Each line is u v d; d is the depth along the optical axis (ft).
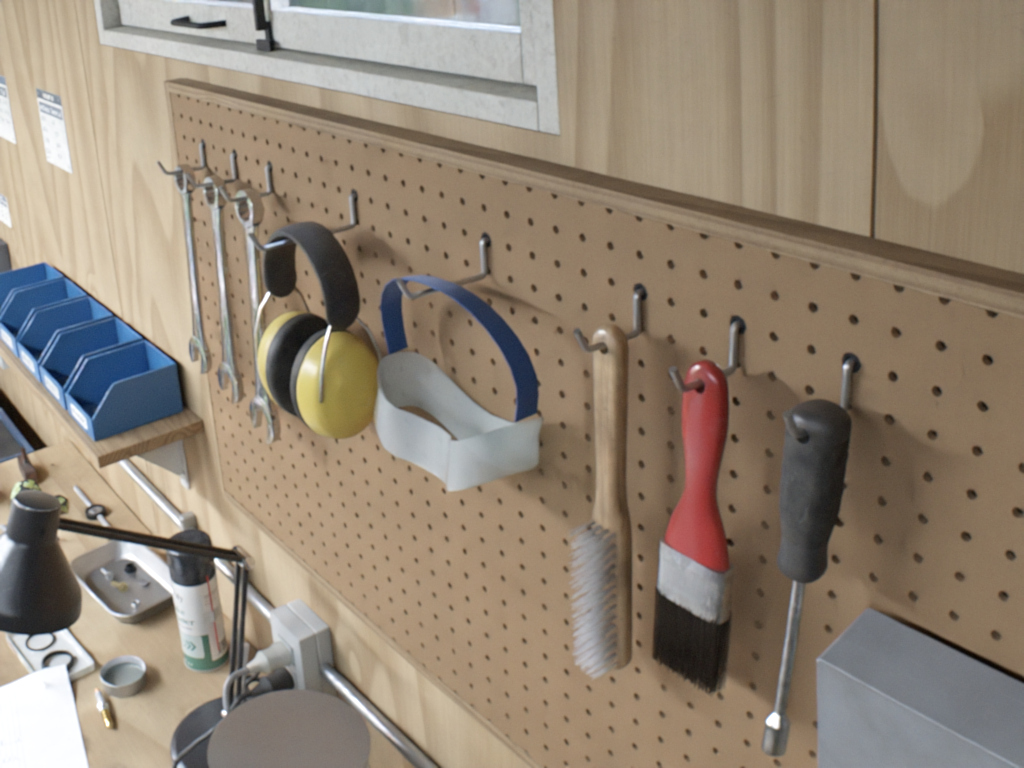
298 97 3.504
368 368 3.047
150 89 4.590
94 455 4.651
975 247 1.641
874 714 1.658
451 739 3.483
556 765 2.835
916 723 1.575
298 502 3.968
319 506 3.821
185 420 4.867
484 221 2.663
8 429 7.732
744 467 2.072
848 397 1.812
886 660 1.685
